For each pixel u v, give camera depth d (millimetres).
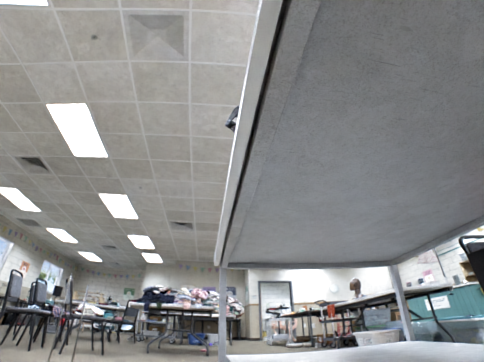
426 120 584
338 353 1228
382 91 516
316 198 940
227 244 1266
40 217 5944
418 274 7472
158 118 3175
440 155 707
